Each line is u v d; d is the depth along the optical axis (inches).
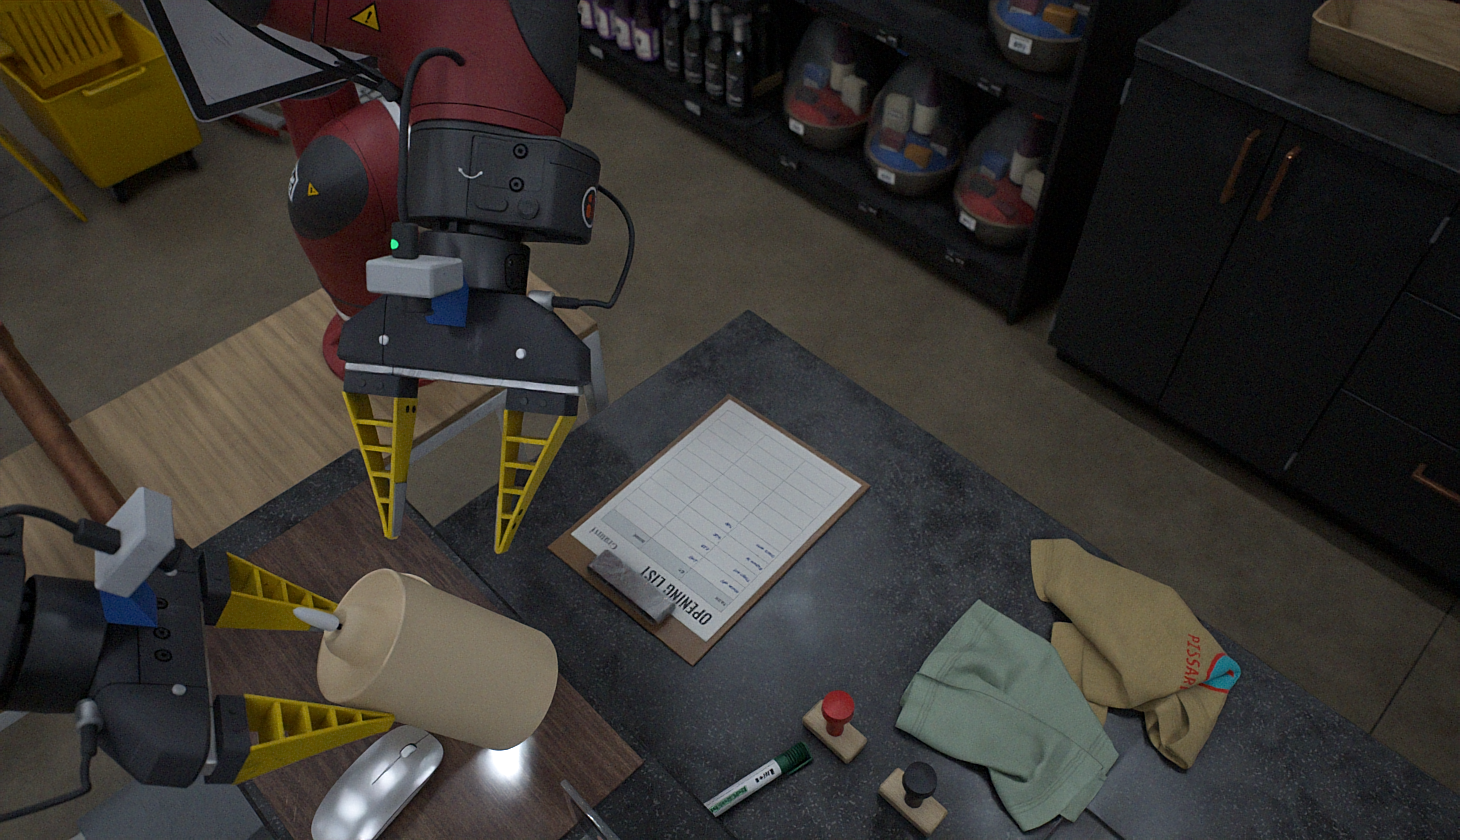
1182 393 90.81
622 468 49.89
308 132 44.54
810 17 122.48
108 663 18.73
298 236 46.74
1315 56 72.13
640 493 48.67
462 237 22.23
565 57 22.73
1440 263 69.05
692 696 42.19
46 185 113.50
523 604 45.04
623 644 43.75
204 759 18.62
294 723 20.88
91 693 18.57
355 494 40.46
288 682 35.28
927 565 46.21
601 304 22.93
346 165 42.65
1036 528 47.47
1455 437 74.93
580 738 33.92
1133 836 38.45
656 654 43.43
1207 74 73.21
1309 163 71.72
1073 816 38.39
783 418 51.90
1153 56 75.39
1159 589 44.62
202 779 66.14
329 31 21.40
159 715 18.46
